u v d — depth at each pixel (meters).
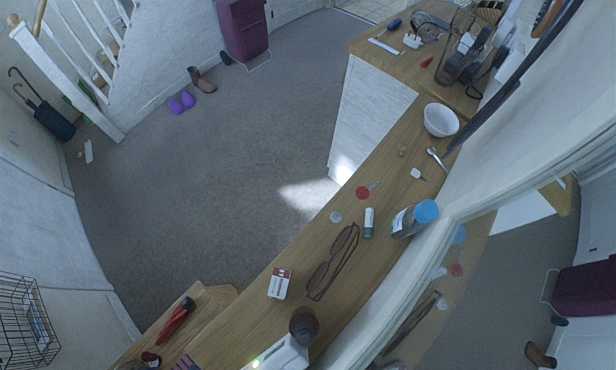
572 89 0.111
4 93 0.828
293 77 1.770
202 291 0.691
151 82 1.479
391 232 0.335
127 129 1.538
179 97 1.701
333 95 1.678
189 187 1.346
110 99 1.265
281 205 1.300
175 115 1.613
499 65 0.356
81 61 1.399
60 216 1.005
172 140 1.507
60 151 1.430
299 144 1.481
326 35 2.070
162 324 0.626
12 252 0.485
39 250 0.668
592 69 0.084
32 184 0.868
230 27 1.398
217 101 1.663
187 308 0.633
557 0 0.126
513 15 0.631
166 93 1.649
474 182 0.250
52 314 0.508
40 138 1.196
